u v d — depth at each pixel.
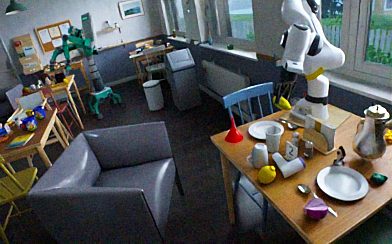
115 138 1.590
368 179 0.814
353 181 0.814
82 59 4.969
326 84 1.143
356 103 1.357
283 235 1.441
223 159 1.319
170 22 5.007
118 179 1.473
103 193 1.049
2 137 1.803
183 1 3.559
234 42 2.856
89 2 4.574
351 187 0.792
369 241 0.860
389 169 0.831
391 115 1.158
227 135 1.242
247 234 1.505
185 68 3.198
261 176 0.888
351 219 0.686
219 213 1.712
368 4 1.216
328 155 0.984
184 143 2.673
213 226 1.615
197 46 3.650
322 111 1.206
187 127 2.996
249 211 1.677
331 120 1.211
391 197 0.721
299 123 1.244
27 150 1.637
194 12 3.306
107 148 1.580
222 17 2.914
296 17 1.047
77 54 4.887
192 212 1.765
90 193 1.059
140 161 1.628
